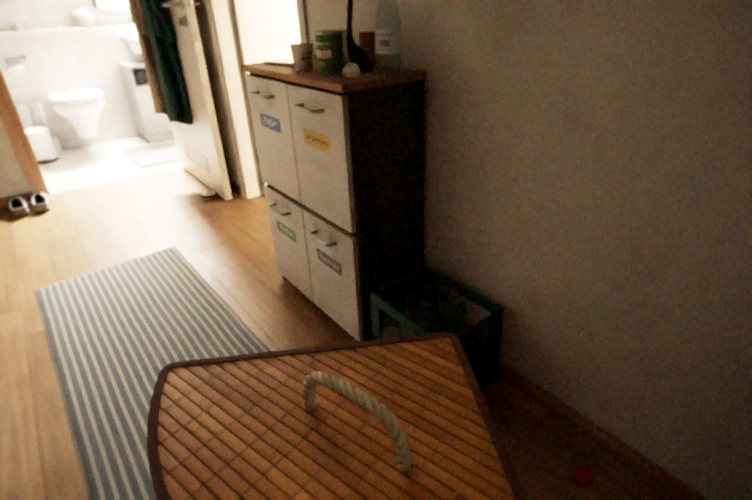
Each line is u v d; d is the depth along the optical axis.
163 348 1.634
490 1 1.070
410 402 0.606
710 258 0.867
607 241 1.024
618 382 1.116
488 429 0.562
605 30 0.890
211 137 2.662
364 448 0.548
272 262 2.146
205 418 0.597
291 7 2.540
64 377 1.525
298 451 0.548
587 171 1.010
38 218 2.719
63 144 4.043
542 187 1.115
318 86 1.232
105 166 3.561
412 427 0.571
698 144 0.825
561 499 1.096
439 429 0.567
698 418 0.983
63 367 1.568
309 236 1.595
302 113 1.361
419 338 0.715
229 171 2.975
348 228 1.356
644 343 1.029
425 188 1.466
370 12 1.414
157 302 1.889
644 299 0.997
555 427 1.276
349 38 1.298
